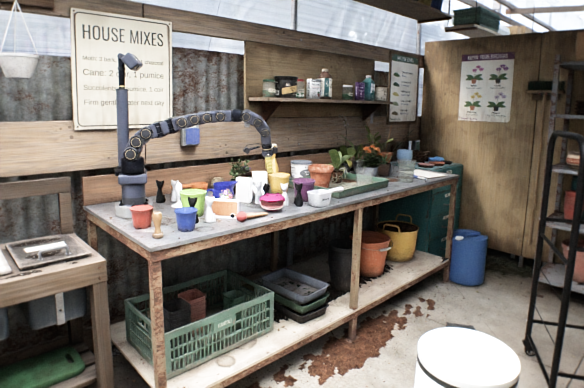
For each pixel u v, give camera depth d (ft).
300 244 10.450
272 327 6.778
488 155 11.721
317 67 9.683
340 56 10.203
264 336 6.630
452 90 12.356
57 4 5.807
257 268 9.594
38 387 5.166
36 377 5.303
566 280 5.415
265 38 8.525
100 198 6.475
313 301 7.508
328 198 6.641
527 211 11.048
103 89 6.362
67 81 6.323
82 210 6.740
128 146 5.718
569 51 10.006
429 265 9.749
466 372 3.750
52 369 5.487
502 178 11.480
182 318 5.854
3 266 4.703
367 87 10.412
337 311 7.502
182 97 7.745
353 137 10.913
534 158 10.821
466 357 3.968
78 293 5.243
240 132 8.358
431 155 13.039
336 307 7.654
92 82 6.234
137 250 4.914
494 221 11.731
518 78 10.953
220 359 5.981
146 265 7.620
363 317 8.544
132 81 6.667
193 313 6.410
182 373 5.627
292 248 10.006
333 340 7.668
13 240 6.071
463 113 12.158
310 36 9.413
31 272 4.701
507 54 11.099
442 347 4.149
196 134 7.451
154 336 4.815
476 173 12.020
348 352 7.273
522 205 11.134
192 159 7.664
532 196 10.927
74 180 6.574
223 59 8.300
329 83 9.275
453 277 10.241
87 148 6.340
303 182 6.825
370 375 6.644
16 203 6.033
